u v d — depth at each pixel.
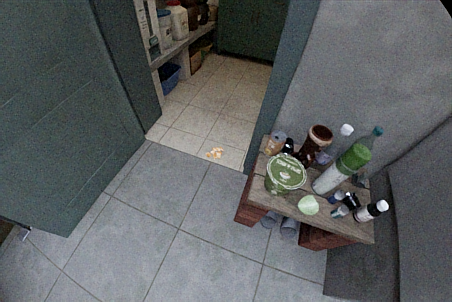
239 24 1.714
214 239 0.883
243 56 2.127
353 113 0.526
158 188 1.041
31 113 0.507
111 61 0.789
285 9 1.429
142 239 0.871
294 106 0.606
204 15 1.607
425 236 0.340
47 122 0.579
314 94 0.538
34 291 0.670
